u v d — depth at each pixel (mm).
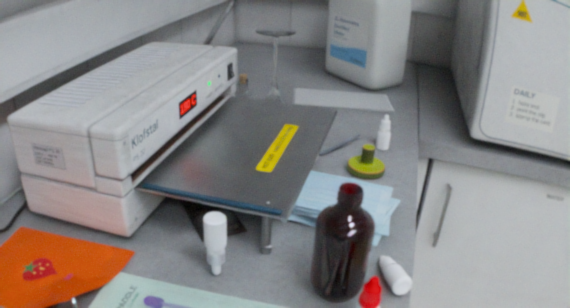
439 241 980
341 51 1133
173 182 586
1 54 570
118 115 549
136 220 598
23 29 598
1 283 530
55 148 558
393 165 774
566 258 863
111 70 714
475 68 790
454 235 958
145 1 883
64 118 548
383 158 796
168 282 538
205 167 618
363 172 728
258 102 822
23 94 691
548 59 675
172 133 638
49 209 625
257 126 731
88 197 581
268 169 611
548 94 707
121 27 827
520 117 754
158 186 572
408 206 665
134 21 864
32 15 608
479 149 829
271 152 653
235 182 584
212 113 786
